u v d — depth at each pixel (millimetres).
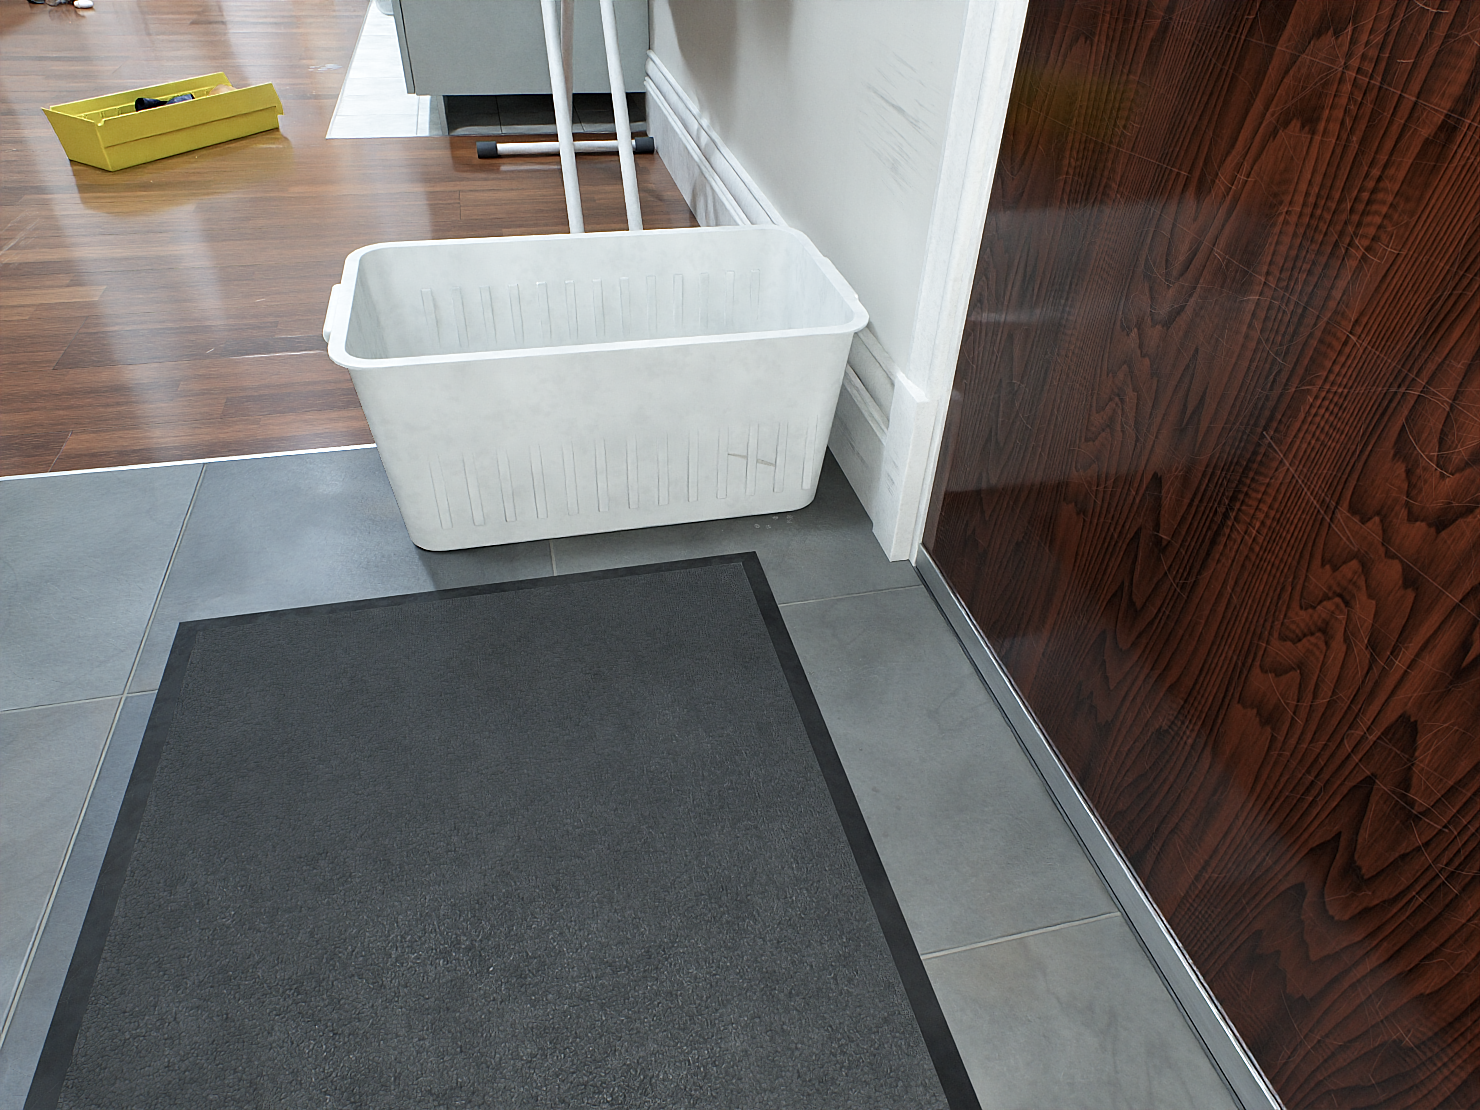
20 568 1014
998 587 883
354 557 1049
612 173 2141
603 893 734
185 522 1089
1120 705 715
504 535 1064
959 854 780
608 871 749
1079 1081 645
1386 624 481
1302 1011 571
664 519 1104
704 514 1114
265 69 2758
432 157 2180
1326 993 551
